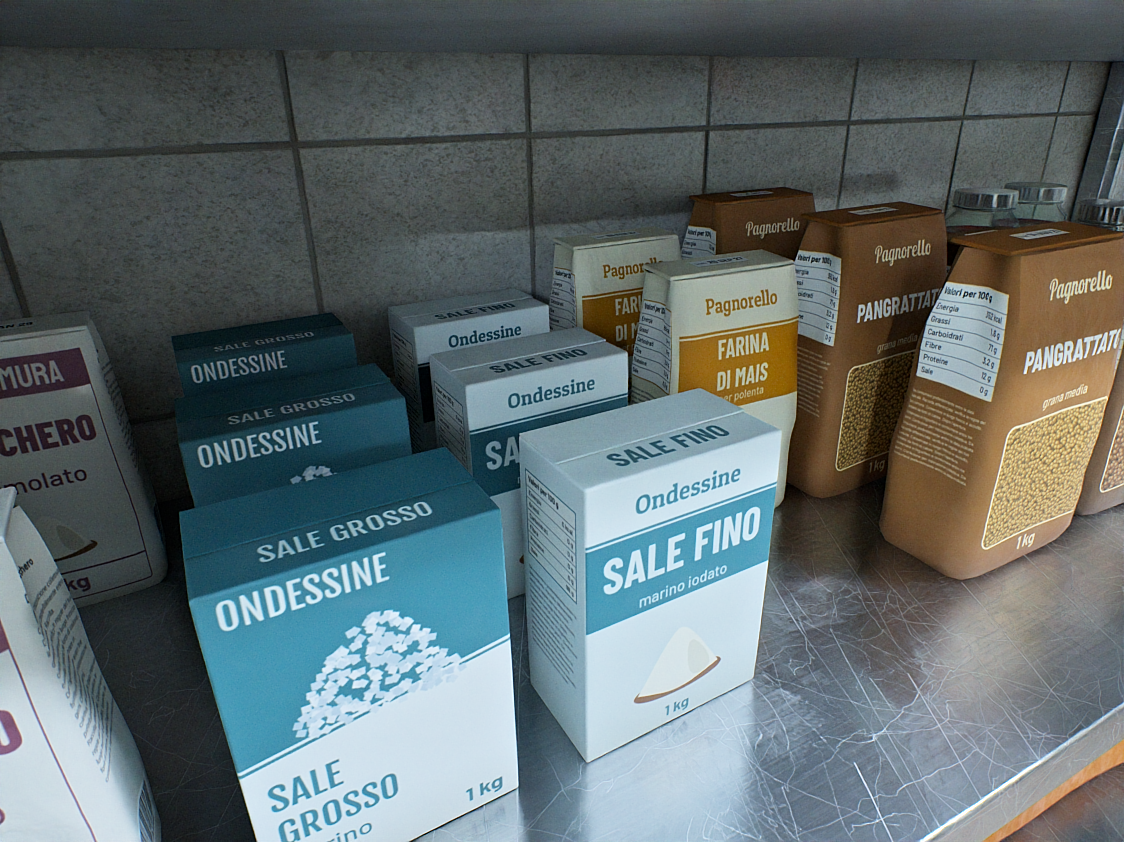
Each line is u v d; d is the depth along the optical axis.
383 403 0.372
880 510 0.551
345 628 0.255
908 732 0.358
